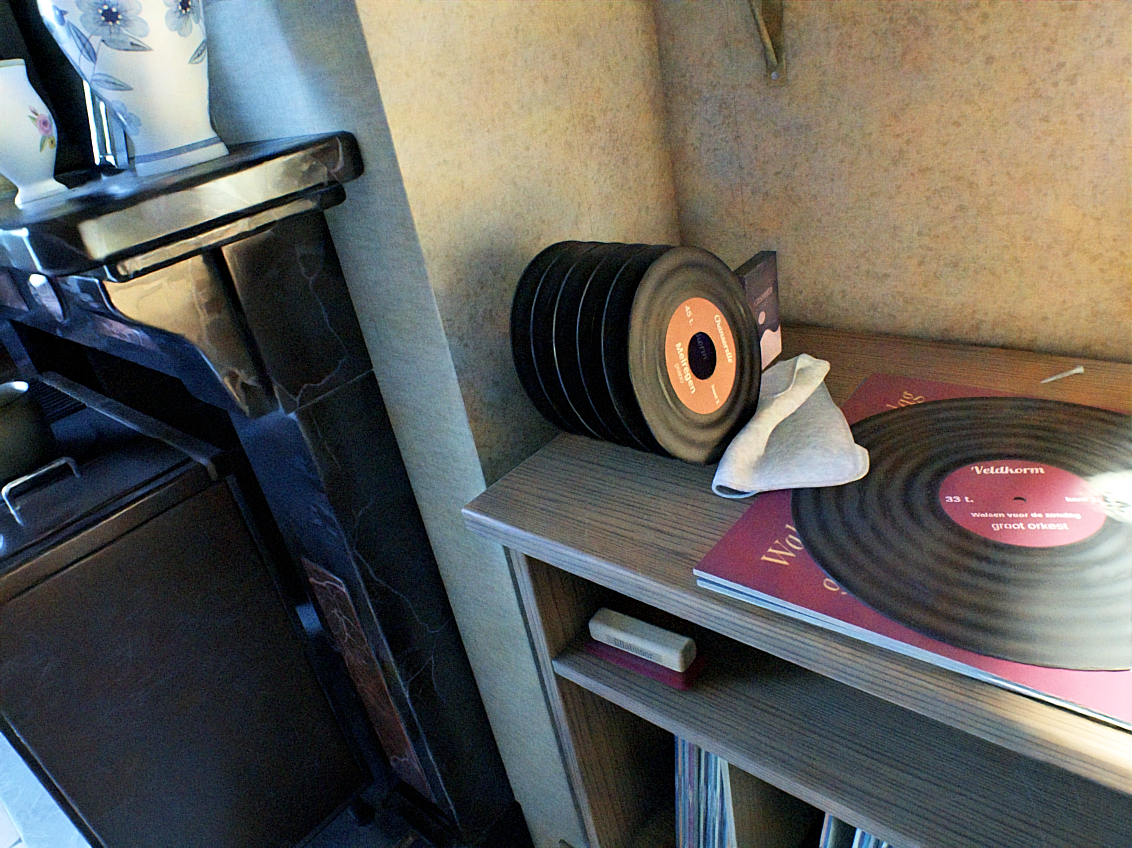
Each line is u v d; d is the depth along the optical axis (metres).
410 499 0.860
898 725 0.605
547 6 0.698
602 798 0.867
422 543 0.886
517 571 0.701
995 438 0.573
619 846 0.921
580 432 0.644
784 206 0.822
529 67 0.696
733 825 0.724
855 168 0.753
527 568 0.689
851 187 0.765
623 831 0.921
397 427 0.821
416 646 0.910
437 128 0.634
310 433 0.748
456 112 0.645
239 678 1.031
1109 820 0.507
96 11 0.533
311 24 0.602
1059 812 0.519
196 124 0.612
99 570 0.868
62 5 0.531
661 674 0.683
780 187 0.814
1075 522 0.477
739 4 0.750
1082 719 0.372
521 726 0.984
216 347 0.687
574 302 0.611
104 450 1.038
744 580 0.493
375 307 0.737
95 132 0.804
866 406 0.653
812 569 0.490
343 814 1.305
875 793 0.559
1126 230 0.629
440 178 0.646
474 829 1.060
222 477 0.954
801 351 0.792
